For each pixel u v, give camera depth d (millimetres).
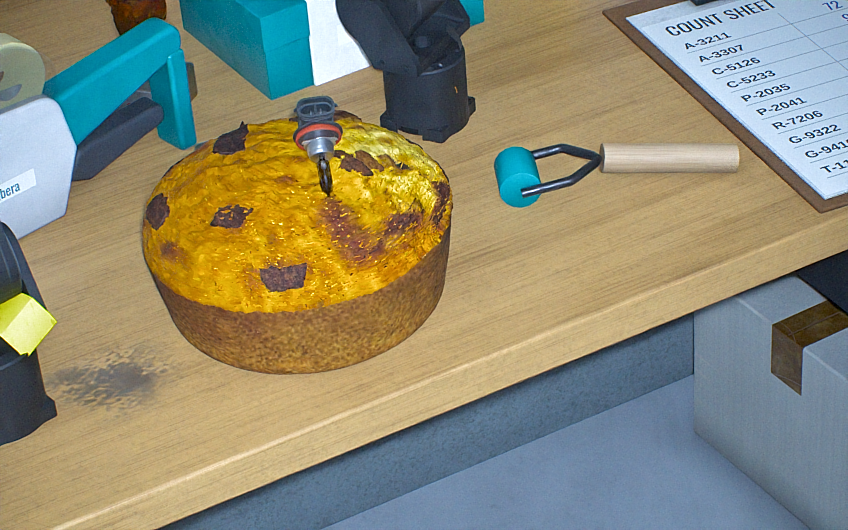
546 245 1597
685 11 1841
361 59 1805
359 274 1447
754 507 2364
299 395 1479
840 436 2216
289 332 1454
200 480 1427
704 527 2344
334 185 1475
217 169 1499
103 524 1406
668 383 2655
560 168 1676
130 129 1688
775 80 1745
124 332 1547
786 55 1774
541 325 1523
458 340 1515
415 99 1697
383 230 1458
